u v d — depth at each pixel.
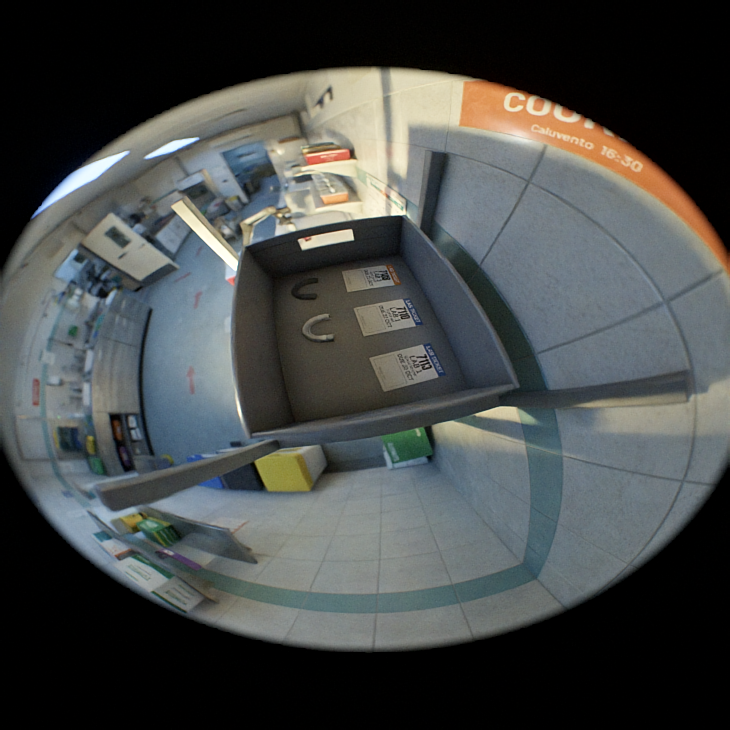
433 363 0.337
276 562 0.319
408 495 0.899
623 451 0.093
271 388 0.286
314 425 0.204
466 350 0.290
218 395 1.872
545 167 0.058
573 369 0.176
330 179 0.763
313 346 0.358
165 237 2.306
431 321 0.360
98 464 0.725
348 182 0.785
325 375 0.343
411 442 1.087
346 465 1.630
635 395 0.079
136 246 1.541
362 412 0.305
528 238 0.161
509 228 0.177
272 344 0.338
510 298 0.253
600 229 0.070
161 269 2.365
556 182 0.066
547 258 0.153
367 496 0.971
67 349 0.898
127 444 1.333
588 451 0.146
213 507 0.764
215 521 0.584
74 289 0.870
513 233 0.177
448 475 0.973
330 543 0.489
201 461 0.157
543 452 0.238
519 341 0.269
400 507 0.771
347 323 0.367
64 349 0.844
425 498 0.820
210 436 1.744
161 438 1.739
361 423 0.193
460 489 0.767
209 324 2.133
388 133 0.174
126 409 1.511
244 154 2.677
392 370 0.338
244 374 0.228
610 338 0.117
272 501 0.954
